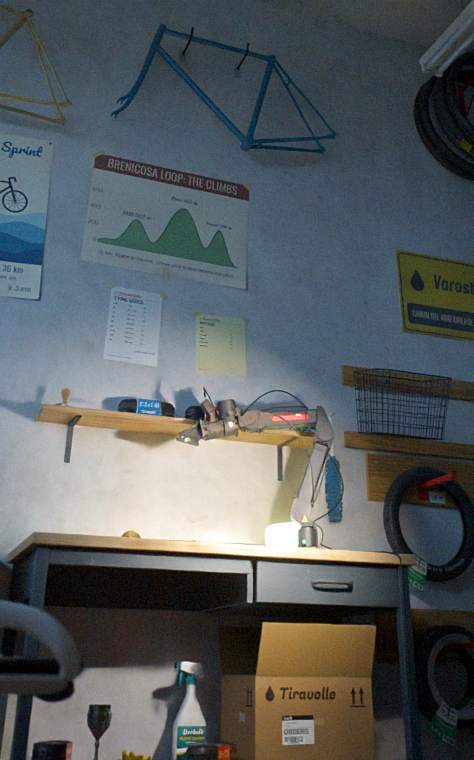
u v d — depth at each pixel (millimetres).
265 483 3205
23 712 2149
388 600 2624
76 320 3240
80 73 3782
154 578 2870
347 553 2614
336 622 3001
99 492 2977
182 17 4152
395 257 3925
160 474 3081
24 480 2908
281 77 4085
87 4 3979
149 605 2825
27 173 3456
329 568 2605
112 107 3757
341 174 4045
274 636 2520
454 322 3868
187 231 3596
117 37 3951
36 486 2913
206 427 2787
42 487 2918
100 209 3498
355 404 3497
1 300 3173
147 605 2823
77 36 3871
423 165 4262
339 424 3428
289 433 3146
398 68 4528
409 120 4375
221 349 3395
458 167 4240
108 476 3013
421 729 2989
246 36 4244
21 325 3156
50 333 3181
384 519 3237
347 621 3073
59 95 3688
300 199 3889
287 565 2564
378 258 3889
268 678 2499
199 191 3712
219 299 3500
